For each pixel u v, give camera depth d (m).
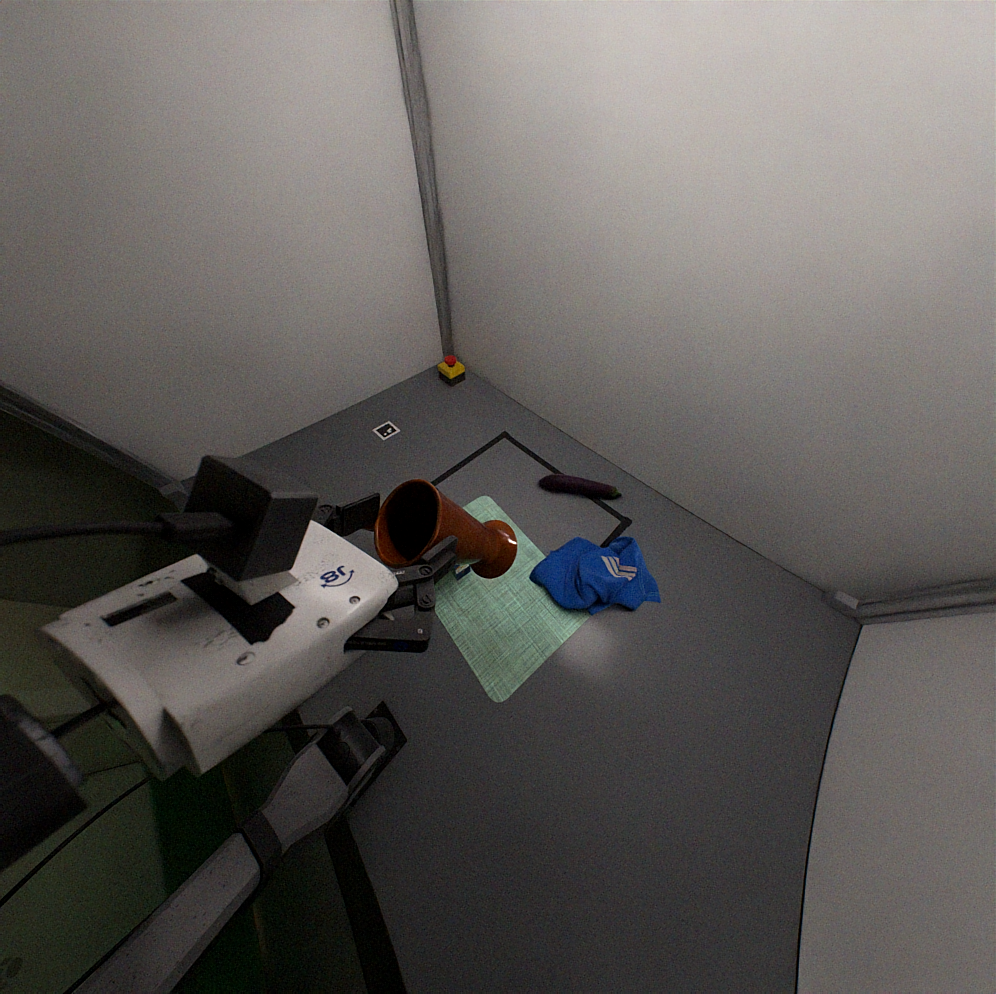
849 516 0.590
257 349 0.751
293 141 0.632
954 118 0.374
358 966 0.999
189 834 1.004
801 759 0.548
